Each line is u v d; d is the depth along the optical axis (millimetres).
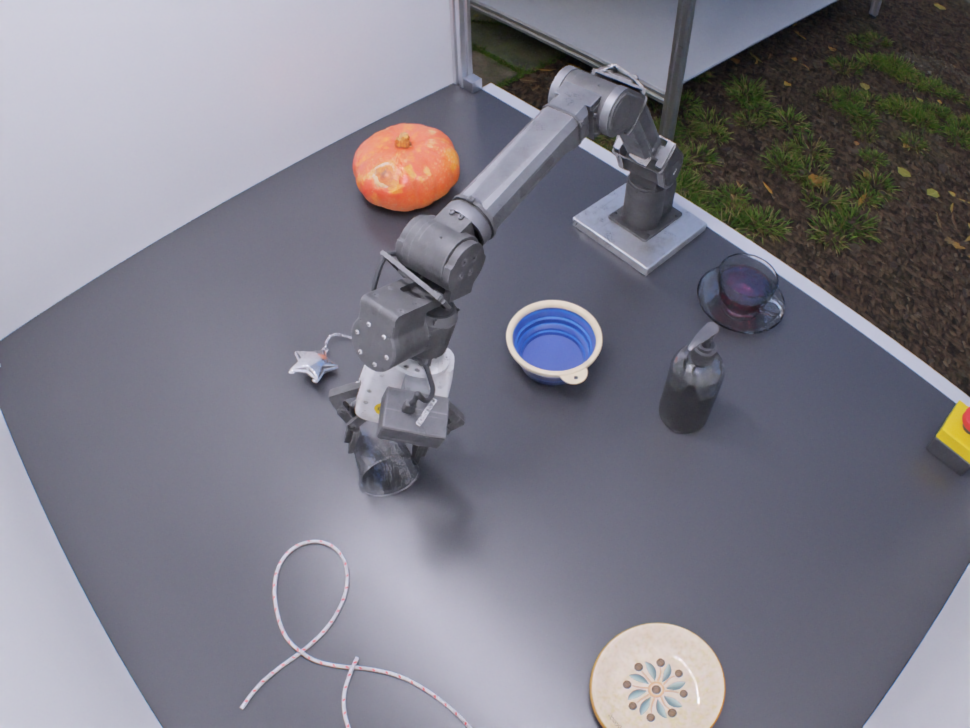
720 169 2432
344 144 1369
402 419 734
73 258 1108
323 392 1011
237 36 1091
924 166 2477
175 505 898
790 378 1012
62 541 859
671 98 2326
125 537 867
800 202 2327
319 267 1163
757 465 925
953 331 1969
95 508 892
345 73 1292
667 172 1058
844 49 3026
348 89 1320
